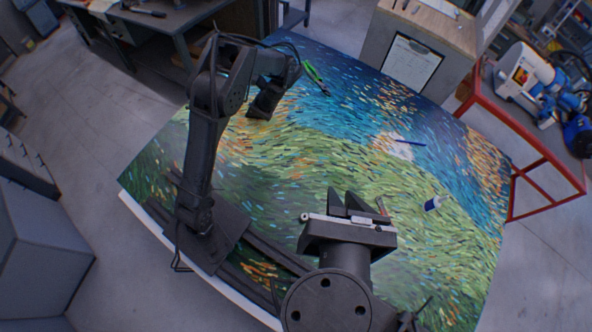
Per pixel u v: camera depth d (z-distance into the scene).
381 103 0.834
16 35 1.860
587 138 0.656
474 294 0.559
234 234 0.559
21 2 1.444
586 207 1.592
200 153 0.379
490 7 0.662
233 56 0.367
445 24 0.753
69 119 1.574
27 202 0.795
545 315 1.113
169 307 1.099
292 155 0.714
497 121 1.919
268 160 0.702
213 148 0.364
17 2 1.380
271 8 1.465
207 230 0.470
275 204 0.647
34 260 0.657
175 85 1.773
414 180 0.709
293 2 2.467
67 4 1.236
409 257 0.606
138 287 1.119
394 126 0.793
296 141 0.736
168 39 1.763
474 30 0.784
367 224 0.225
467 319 0.526
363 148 0.744
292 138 0.739
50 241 0.773
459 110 0.994
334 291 0.130
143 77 1.807
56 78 1.812
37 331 0.616
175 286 1.156
